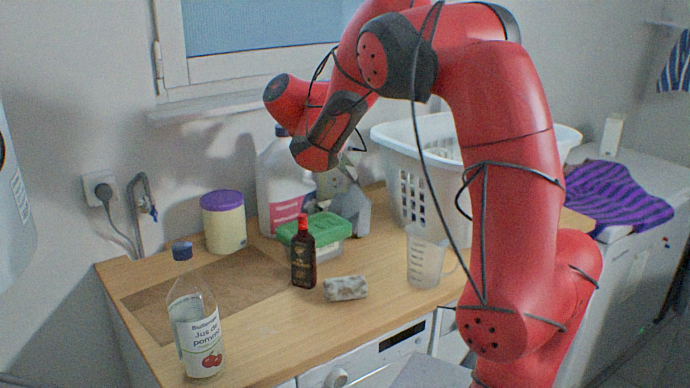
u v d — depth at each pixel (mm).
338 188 1449
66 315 1250
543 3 1852
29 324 1196
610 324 1916
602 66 2300
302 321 1052
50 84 1009
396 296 1134
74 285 1232
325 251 1237
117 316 1183
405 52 546
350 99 771
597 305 1721
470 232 1289
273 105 957
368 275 1208
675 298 2695
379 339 1126
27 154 1039
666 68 2225
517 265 538
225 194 1280
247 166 1399
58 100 1033
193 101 1261
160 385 896
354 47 707
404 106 1652
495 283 539
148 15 1128
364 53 577
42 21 945
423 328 1213
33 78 982
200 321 816
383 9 636
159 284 1159
